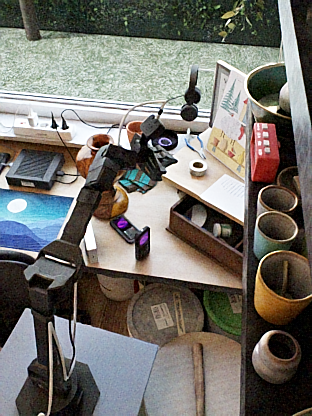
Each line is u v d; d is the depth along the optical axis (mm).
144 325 1416
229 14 926
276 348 594
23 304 1523
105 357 1135
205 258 1341
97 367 1116
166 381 1246
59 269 833
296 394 558
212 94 1446
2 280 1273
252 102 955
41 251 864
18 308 1516
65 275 820
